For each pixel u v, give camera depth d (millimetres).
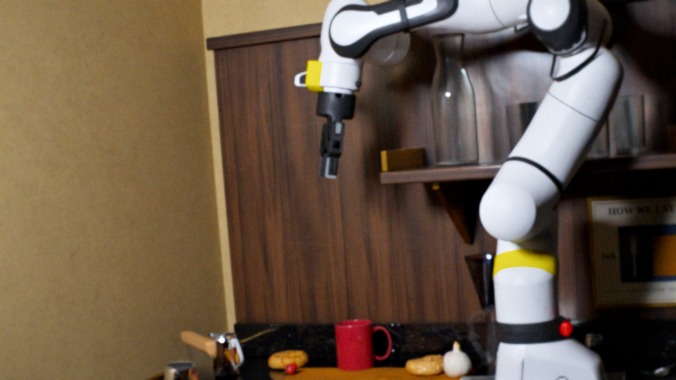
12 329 1799
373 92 2266
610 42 1765
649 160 1808
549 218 1747
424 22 1805
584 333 2106
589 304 2110
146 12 2247
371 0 2293
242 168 2409
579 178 2099
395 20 1825
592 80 1665
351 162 2299
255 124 2387
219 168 2480
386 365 2227
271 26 2397
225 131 2420
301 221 2359
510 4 1764
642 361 2037
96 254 2042
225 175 2429
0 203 1790
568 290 2125
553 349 1725
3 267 1788
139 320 2165
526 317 1732
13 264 1813
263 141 2382
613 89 1677
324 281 2347
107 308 2065
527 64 2125
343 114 1986
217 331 2457
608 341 2087
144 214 2206
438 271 2237
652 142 2034
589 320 2109
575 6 1638
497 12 1781
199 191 2418
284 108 2354
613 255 2073
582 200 2100
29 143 1871
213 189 2477
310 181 2342
